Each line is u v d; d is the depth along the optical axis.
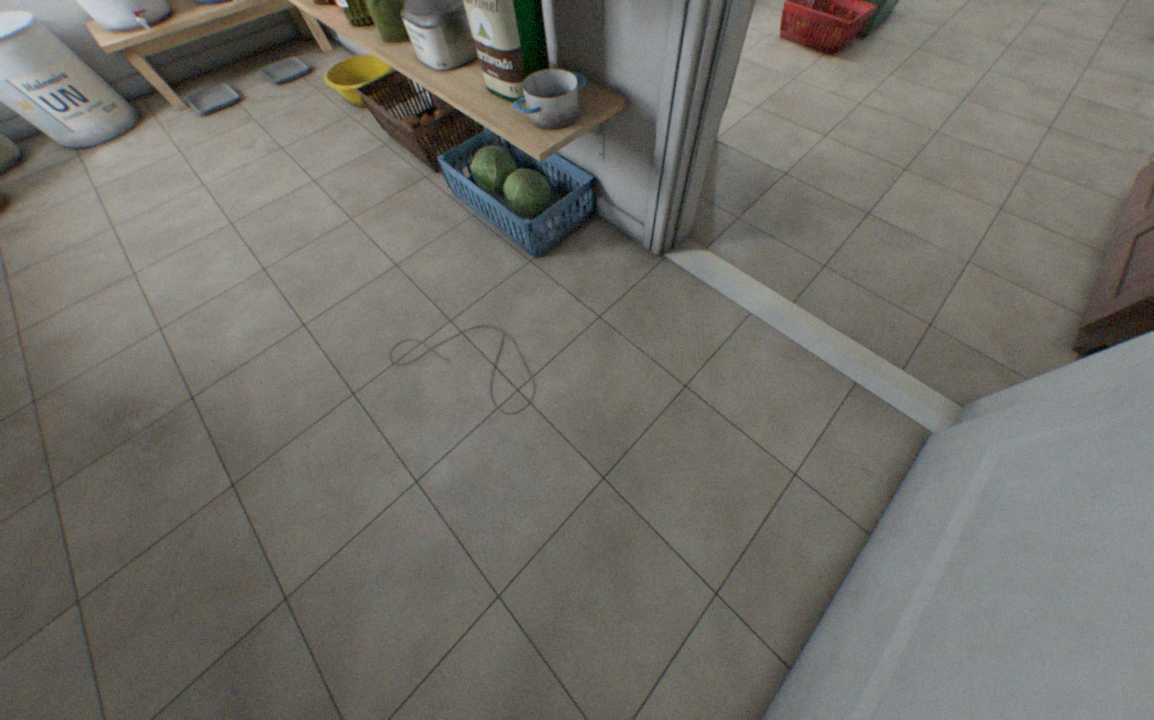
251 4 1.792
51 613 0.811
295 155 1.630
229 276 1.287
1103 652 0.361
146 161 1.643
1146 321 0.906
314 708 0.719
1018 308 1.122
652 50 0.826
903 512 0.789
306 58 2.091
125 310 1.226
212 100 1.882
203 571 0.841
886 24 2.077
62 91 1.564
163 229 1.417
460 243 1.331
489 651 0.754
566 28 0.956
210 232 1.401
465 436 0.979
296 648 0.767
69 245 1.390
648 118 0.952
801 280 1.201
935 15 2.114
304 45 2.175
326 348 1.128
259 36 2.110
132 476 0.953
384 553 0.848
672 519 0.865
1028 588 0.464
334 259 1.311
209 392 1.066
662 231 1.177
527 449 0.956
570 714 0.704
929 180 1.420
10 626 0.801
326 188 1.510
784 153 1.530
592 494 0.897
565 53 1.011
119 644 0.779
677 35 0.748
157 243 1.380
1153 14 2.037
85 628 0.796
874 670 0.559
